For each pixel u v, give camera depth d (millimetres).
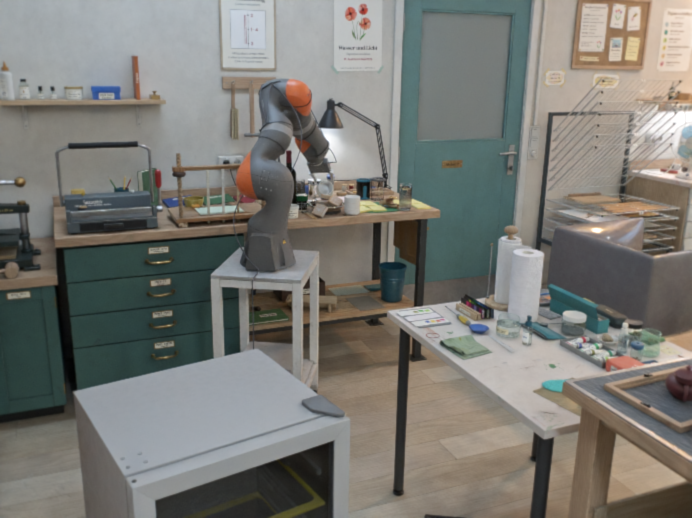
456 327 2360
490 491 2700
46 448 2939
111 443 1405
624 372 1666
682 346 4125
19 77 3357
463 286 4707
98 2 3404
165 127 3681
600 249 3605
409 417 3249
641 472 2844
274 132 2908
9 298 2941
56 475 2753
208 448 1394
